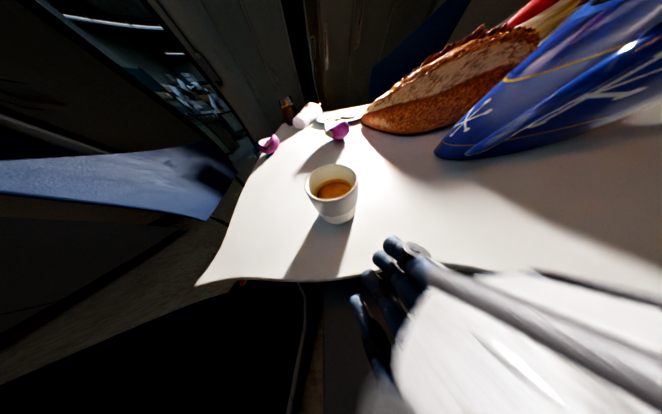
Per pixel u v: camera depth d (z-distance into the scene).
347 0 1.052
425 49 0.757
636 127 0.179
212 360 0.438
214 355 0.442
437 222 0.141
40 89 1.405
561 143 0.183
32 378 0.323
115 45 8.374
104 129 1.463
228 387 0.450
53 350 0.986
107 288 1.169
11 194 0.363
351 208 0.156
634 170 0.154
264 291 0.560
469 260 0.118
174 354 0.392
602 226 0.130
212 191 0.553
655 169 0.152
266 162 0.368
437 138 0.253
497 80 0.236
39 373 0.325
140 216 1.524
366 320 0.063
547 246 0.123
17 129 1.234
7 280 1.051
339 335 0.281
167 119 1.793
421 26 0.722
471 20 0.931
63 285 1.106
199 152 0.543
